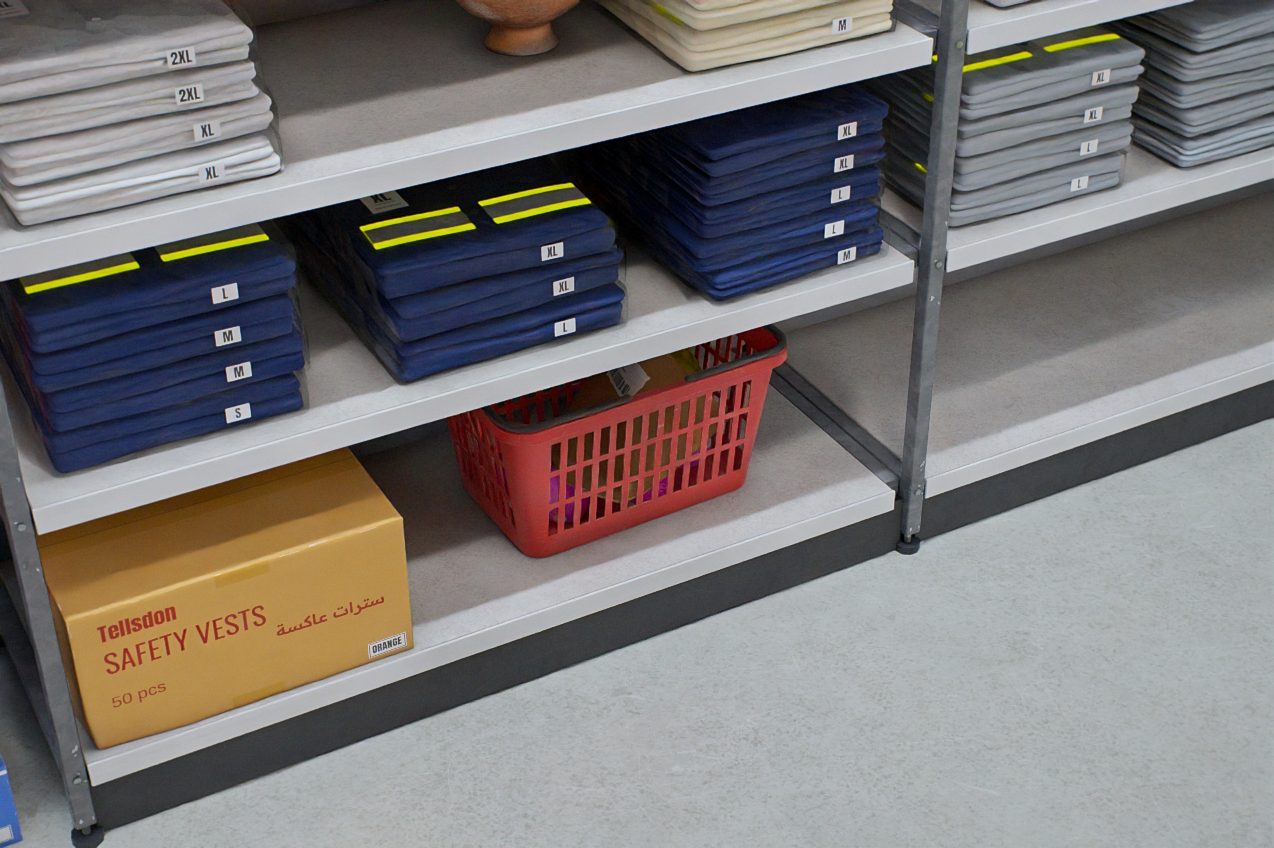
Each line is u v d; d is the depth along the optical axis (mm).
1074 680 2519
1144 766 2384
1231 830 2292
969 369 2940
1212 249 3258
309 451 2157
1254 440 2988
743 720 2457
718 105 2201
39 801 2344
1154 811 2319
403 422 2201
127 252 2061
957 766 2385
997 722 2451
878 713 2466
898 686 2510
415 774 2378
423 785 2362
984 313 3082
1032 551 2753
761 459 2738
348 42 2311
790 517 2620
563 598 2475
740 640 2590
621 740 2427
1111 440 2871
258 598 2237
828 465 2725
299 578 2252
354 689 2361
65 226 1912
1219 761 2391
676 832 2293
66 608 2144
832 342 3009
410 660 2383
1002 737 2428
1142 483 2893
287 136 2088
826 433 2793
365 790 2355
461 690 2470
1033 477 2824
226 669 2266
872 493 2666
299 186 1990
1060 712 2467
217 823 2311
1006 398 2870
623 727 2447
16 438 2140
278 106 2154
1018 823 2303
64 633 2160
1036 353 2978
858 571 2715
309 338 2319
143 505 2309
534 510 2483
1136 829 2294
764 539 2588
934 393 2883
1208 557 2739
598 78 2216
